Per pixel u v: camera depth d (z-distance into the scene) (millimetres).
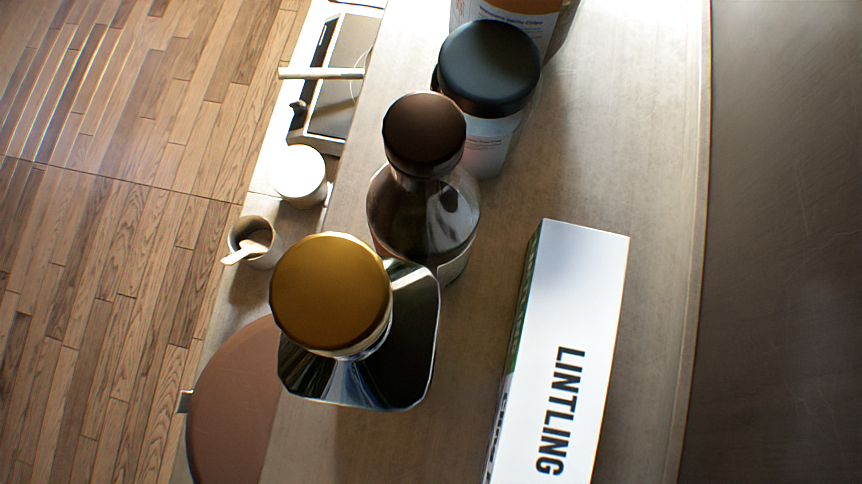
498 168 429
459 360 415
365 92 474
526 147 461
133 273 2138
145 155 2274
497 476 337
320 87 1244
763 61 357
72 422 1973
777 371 279
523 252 438
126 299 2109
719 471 312
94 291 2115
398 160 233
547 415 347
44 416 1975
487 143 382
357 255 162
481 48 354
